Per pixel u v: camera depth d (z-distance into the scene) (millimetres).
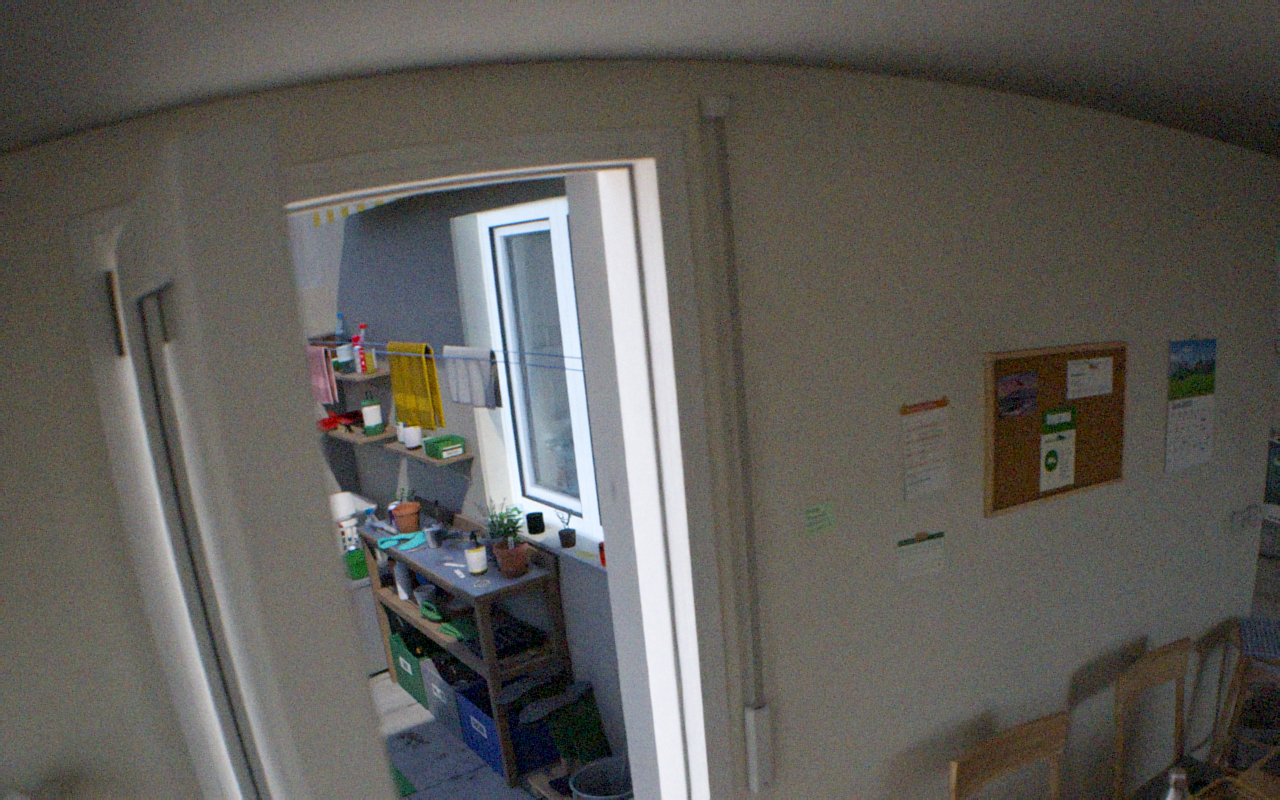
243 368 553
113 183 1098
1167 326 2526
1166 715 3310
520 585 3787
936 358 2093
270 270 534
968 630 2505
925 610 2384
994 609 2533
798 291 1829
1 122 806
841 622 2243
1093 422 2467
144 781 1504
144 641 1420
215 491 631
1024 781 2918
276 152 500
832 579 2178
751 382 1860
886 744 2491
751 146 1635
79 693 1386
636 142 1507
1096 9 957
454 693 4385
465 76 1310
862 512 2150
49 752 1388
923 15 1103
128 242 853
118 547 1339
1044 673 2770
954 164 1897
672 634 2070
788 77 1605
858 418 2040
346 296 4849
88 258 1120
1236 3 792
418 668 4707
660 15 1089
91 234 1107
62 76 729
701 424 1825
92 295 1149
